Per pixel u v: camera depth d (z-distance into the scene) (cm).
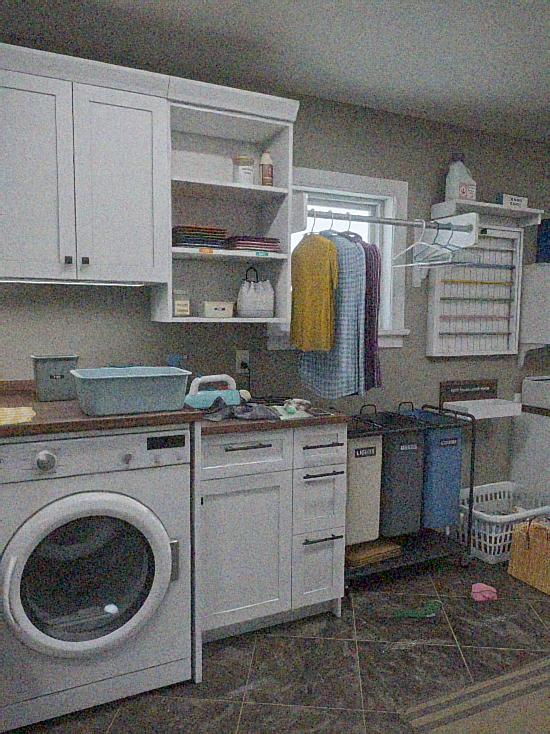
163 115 219.2
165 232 223.7
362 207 315.8
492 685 201.3
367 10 202.7
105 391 180.1
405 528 277.4
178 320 231.3
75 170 207.2
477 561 304.1
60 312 240.1
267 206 267.9
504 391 359.8
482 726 181.1
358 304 232.7
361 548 278.1
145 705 190.2
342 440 237.0
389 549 278.2
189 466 193.1
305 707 189.9
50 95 202.1
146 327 256.6
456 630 237.2
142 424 182.2
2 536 169.3
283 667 211.3
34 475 171.1
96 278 213.8
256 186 241.0
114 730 178.6
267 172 251.9
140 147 217.3
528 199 337.5
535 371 370.5
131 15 207.4
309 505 233.7
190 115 233.2
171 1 197.9
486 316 340.7
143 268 221.2
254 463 220.0
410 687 200.5
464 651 222.4
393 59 241.2
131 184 217.1
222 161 263.9
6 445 167.1
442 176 322.6
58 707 181.4
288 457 226.4
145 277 221.8
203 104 225.6
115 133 212.9
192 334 266.4
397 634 233.8
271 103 235.1
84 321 244.7
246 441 217.6
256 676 205.9
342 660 215.9
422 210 318.6
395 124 305.5
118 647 188.0
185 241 231.7
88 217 210.6
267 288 256.0
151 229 222.0
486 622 243.6
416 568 295.1
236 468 216.8
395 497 272.5
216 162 262.7
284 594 231.4
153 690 197.8
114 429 180.8
